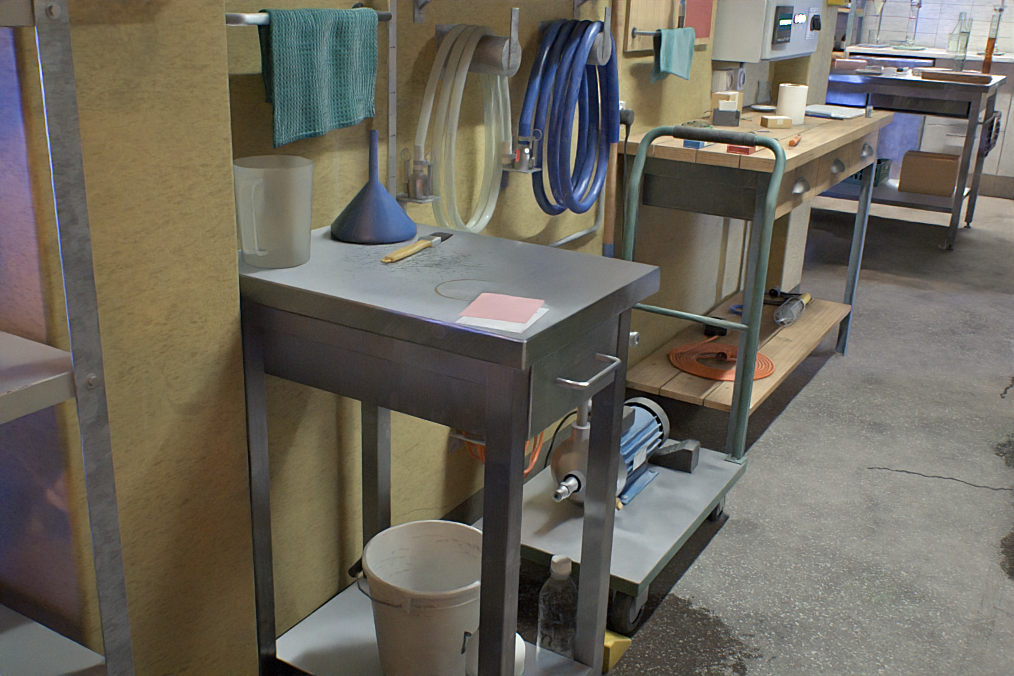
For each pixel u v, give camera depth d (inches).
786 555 95.56
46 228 44.29
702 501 91.27
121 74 45.98
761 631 84.15
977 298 178.85
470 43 73.93
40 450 48.43
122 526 51.41
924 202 214.03
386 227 64.12
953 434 123.25
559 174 86.13
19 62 41.81
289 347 60.09
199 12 49.07
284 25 56.56
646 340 124.29
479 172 83.54
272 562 66.02
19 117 42.59
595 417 63.59
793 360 122.69
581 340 56.48
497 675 56.41
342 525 76.88
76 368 40.42
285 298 55.34
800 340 129.75
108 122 45.90
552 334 50.45
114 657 45.26
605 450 63.87
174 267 50.93
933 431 123.87
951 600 89.50
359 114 63.47
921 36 286.51
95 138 45.49
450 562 70.78
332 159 67.45
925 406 131.26
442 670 65.18
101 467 42.49
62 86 37.39
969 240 220.81
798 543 97.70
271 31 55.90
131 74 46.44
